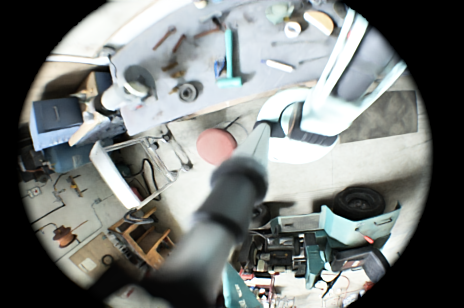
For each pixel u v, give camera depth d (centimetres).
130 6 36.3
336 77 14.8
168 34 56.9
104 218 204.7
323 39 40.7
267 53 51.2
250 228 156.4
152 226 293.0
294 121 32.3
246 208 8.7
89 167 202.5
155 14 51.0
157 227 291.9
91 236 169.9
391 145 107.4
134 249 187.8
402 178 110.5
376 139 113.0
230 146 102.0
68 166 136.3
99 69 81.3
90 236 168.3
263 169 12.8
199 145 109.1
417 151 92.8
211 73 61.3
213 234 6.4
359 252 83.0
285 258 121.3
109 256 178.9
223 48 55.2
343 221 99.3
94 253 159.7
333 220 109.8
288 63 50.4
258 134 27.9
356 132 119.0
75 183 159.2
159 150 203.3
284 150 57.3
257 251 156.4
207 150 108.5
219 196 8.8
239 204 8.5
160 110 76.4
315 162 144.9
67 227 130.6
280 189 168.9
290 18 40.7
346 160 132.6
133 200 118.7
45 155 108.0
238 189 9.8
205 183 199.1
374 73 11.4
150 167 216.9
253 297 78.2
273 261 122.3
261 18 44.7
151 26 58.2
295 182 160.0
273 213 184.6
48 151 112.6
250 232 166.1
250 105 144.9
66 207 148.2
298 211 172.3
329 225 118.3
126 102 63.9
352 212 102.9
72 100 84.9
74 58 53.6
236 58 55.6
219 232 6.6
